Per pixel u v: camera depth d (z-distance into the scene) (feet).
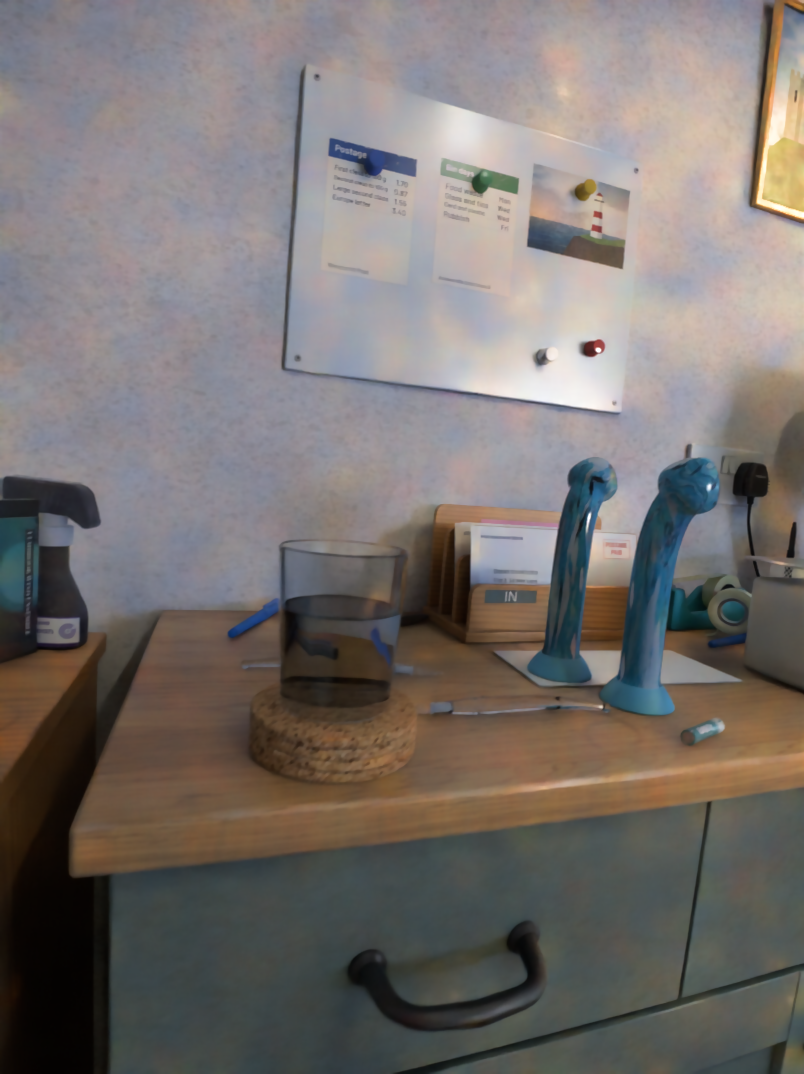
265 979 0.954
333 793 0.954
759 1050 1.404
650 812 1.171
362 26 2.120
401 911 1.019
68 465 1.979
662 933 1.219
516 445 2.488
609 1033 1.205
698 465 1.334
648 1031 1.240
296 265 2.113
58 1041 1.579
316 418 2.219
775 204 2.743
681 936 1.237
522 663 1.756
